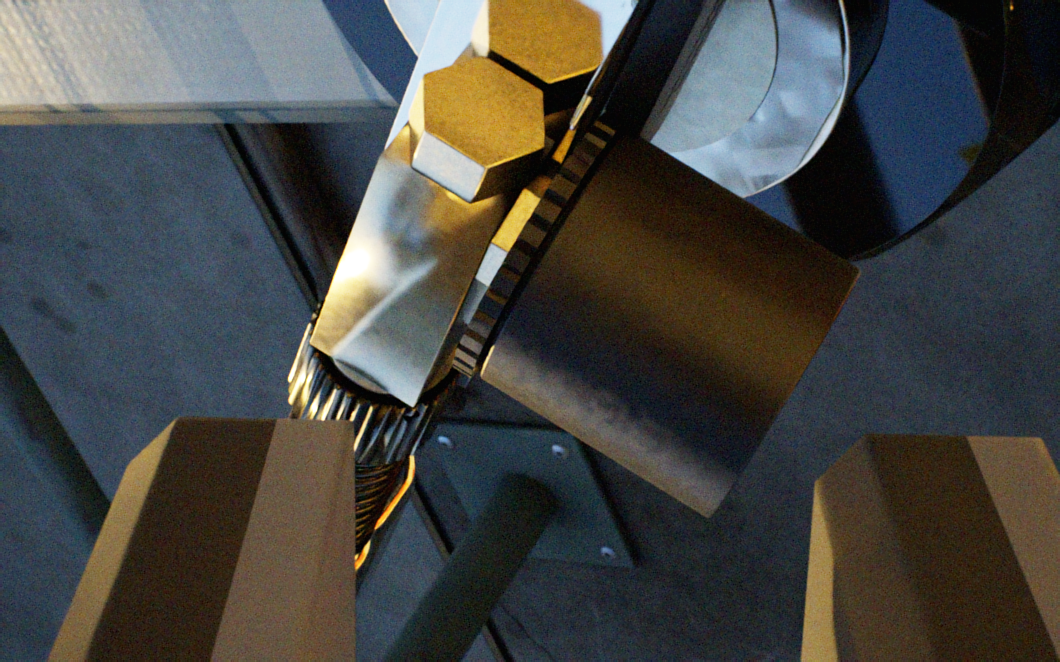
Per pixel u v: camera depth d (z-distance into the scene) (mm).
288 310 1700
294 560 93
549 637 1823
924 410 1484
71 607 93
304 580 91
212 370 1789
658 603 1734
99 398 1881
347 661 107
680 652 1761
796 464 1569
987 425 1468
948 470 102
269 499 98
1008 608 90
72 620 91
